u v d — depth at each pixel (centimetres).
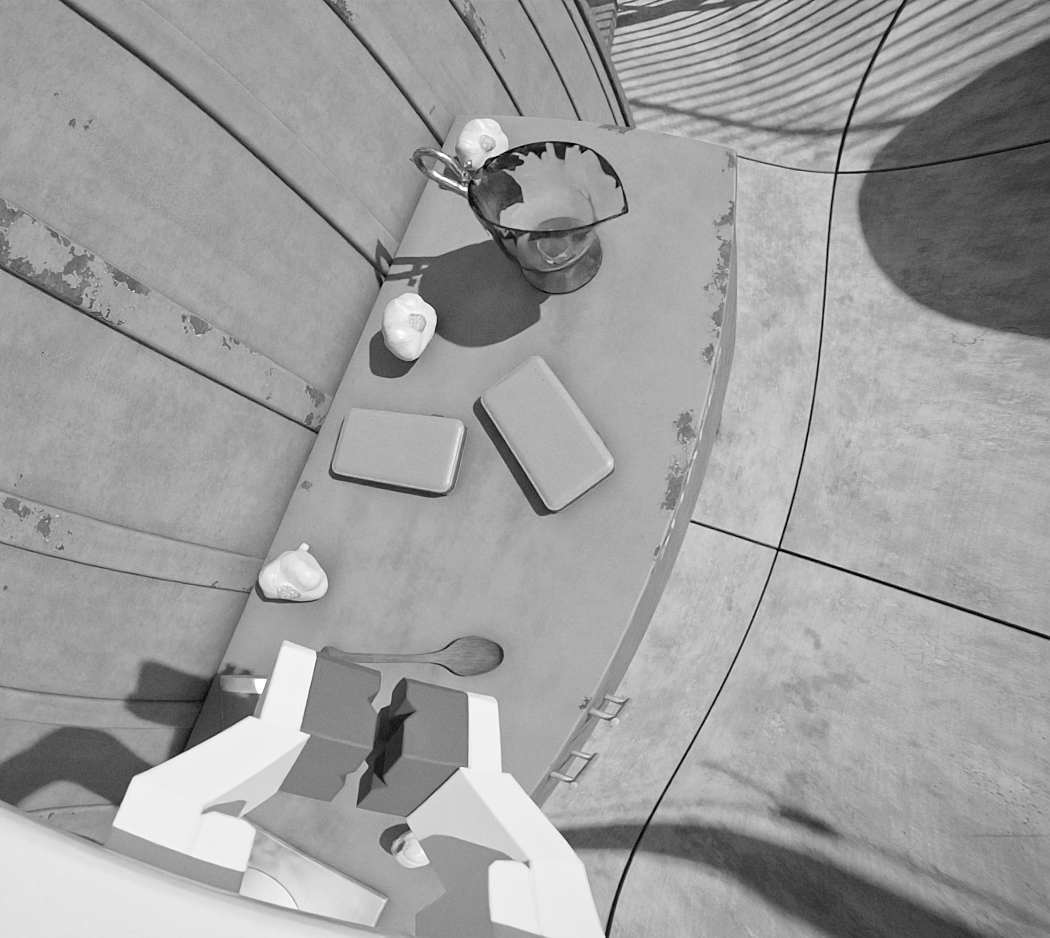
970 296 101.9
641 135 57.7
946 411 97.3
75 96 38.0
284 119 54.5
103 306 45.2
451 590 54.3
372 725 7.0
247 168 53.0
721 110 151.2
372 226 67.3
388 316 62.3
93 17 35.5
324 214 61.5
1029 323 97.2
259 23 48.4
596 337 54.5
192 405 55.5
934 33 124.3
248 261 56.2
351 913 43.5
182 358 52.6
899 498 96.6
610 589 46.4
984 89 115.1
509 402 55.6
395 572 58.0
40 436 44.1
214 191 51.1
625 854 101.7
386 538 59.8
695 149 53.2
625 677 123.7
